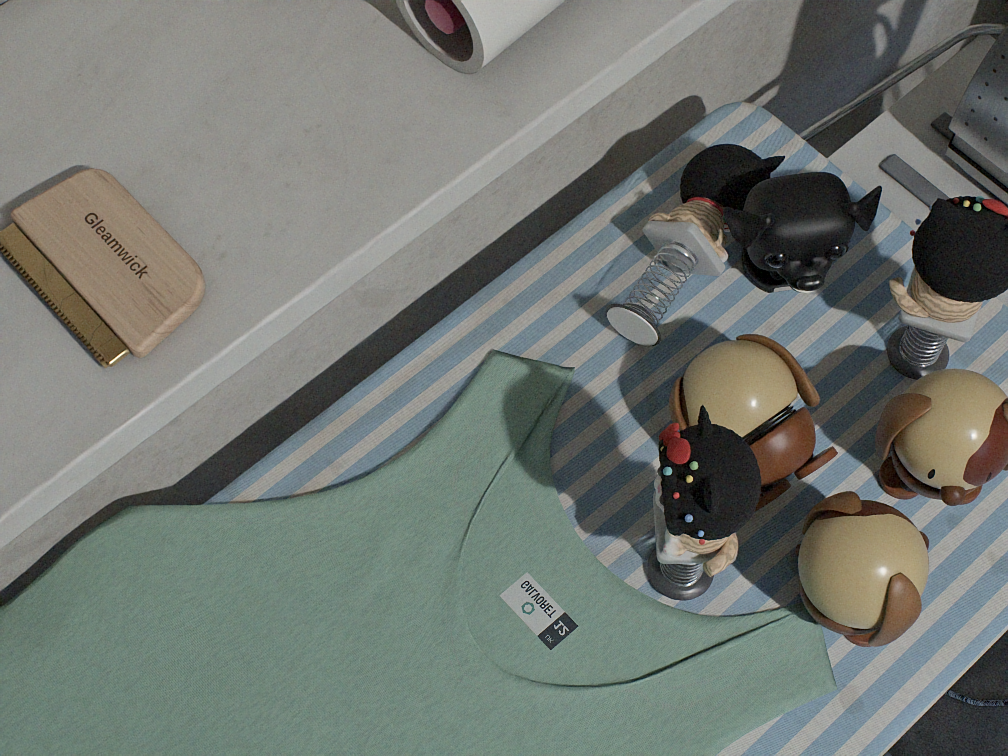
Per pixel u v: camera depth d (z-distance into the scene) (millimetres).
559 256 986
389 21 577
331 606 873
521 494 906
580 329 960
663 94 1078
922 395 834
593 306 968
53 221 528
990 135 963
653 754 828
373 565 884
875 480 907
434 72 565
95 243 523
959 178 1034
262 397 971
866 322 959
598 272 980
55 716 843
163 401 504
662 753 828
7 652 861
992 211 825
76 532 922
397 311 1021
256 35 575
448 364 950
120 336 506
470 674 851
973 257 813
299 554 888
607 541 893
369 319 1000
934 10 1359
